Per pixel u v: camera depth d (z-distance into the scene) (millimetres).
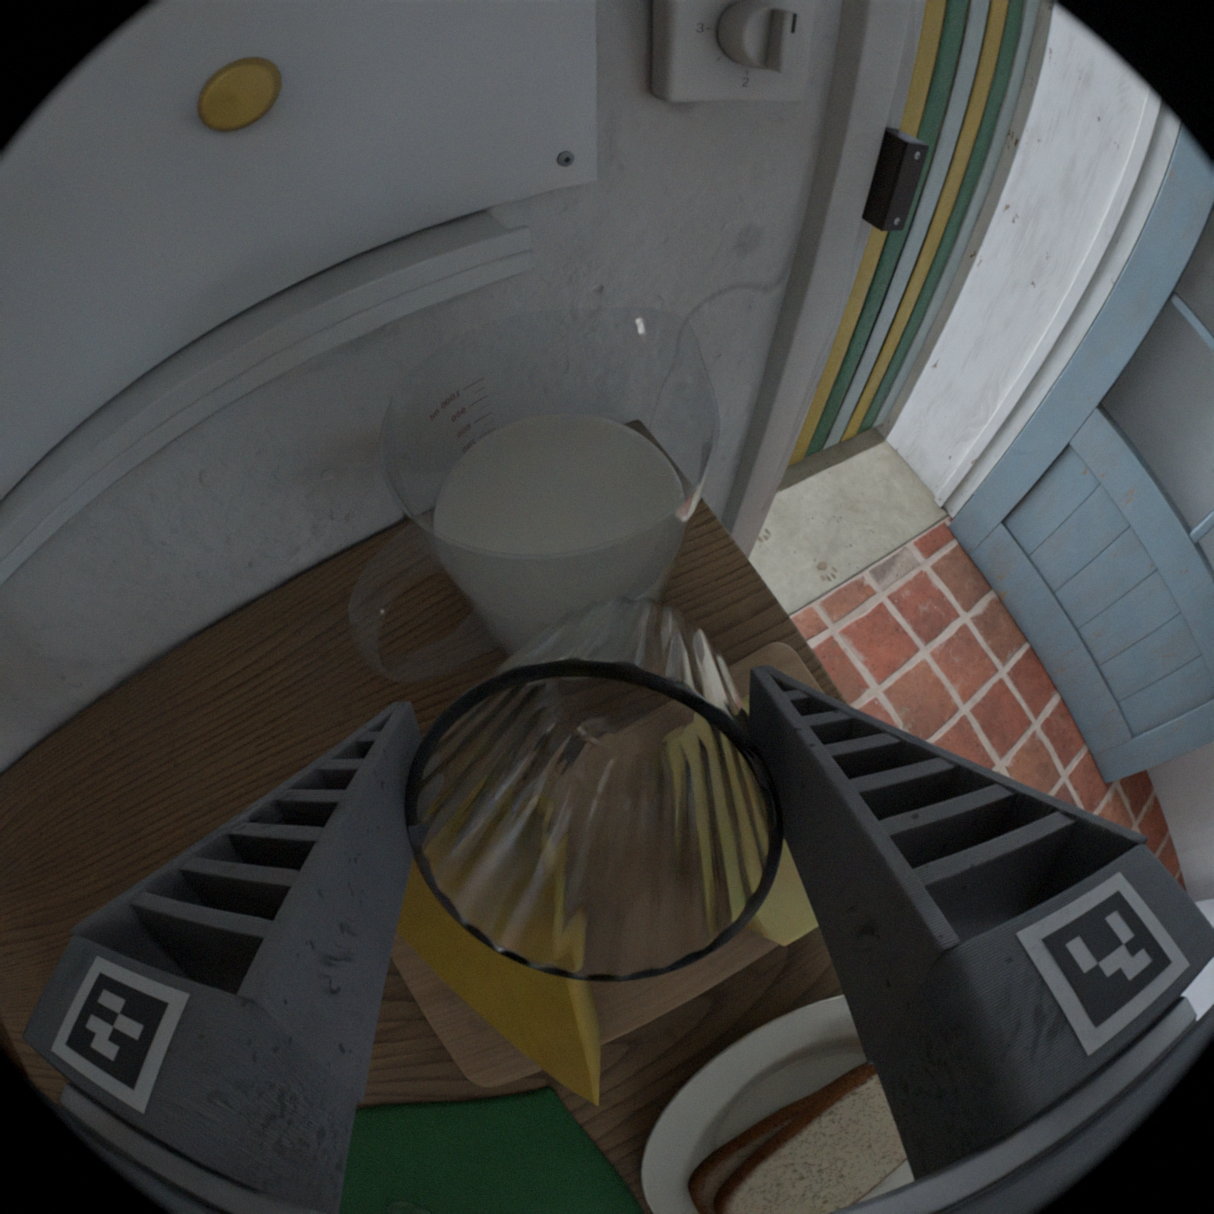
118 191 91
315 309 151
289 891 55
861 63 164
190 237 127
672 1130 175
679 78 156
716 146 215
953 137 575
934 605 1253
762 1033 197
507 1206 160
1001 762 1077
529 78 141
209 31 61
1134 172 367
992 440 1110
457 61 123
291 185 136
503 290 244
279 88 97
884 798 67
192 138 95
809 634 1226
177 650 300
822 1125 156
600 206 225
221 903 58
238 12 61
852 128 206
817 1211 127
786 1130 161
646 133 196
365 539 343
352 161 141
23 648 211
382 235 175
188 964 51
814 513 1363
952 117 531
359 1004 58
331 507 304
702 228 263
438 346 254
